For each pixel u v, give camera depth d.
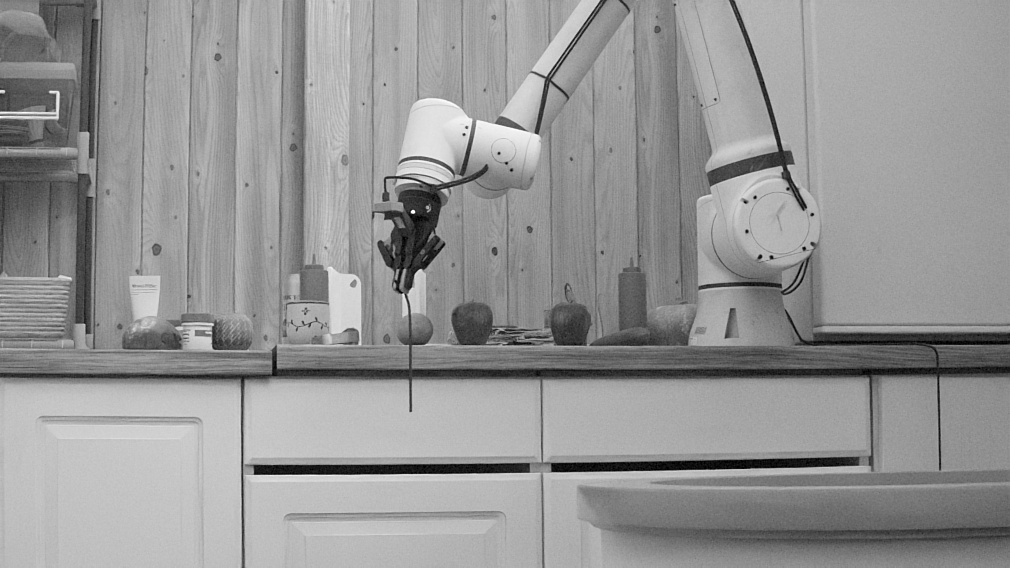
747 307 3.043
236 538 2.815
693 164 3.729
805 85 3.202
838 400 3.054
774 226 2.865
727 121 2.911
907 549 0.878
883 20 3.182
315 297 3.142
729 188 2.899
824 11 3.158
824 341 3.163
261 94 3.550
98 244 3.450
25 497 2.749
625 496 0.977
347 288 3.444
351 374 2.915
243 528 2.839
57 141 3.453
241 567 2.816
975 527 0.858
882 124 3.159
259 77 3.553
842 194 3.128
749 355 3.004
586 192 3.672
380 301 3.558
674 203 3.710
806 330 3.174
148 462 2.797
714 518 0.917
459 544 2.889
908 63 3.183
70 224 3.443
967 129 3.195
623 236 3.679
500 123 3.026
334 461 2.863
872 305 3.118
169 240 3.481
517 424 2.930
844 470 3.047
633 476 2.965
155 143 3.495
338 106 3.533
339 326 3.430
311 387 2.865
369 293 3.555
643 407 2.979
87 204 3.422
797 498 0.888
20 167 3.432
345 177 3.521
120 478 2.785
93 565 2.761
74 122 3.465
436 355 2.890
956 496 0.861
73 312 3.426
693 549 0.947
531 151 2.874
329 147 3.521
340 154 3.524
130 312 3.450
